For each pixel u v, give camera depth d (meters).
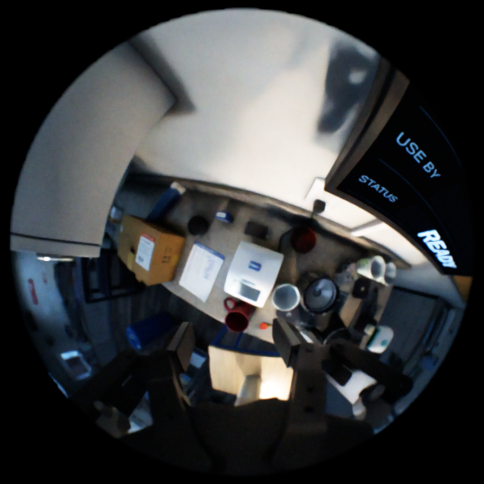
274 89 0.077
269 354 0.445
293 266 0.452
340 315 0.388
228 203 0.525
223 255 0.509
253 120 0.136
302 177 0.232
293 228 0.457
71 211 0.055
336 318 0.356
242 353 0.454
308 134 0.126
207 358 1.149
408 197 0.051
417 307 0.362
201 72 0.061
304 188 0.268
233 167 0.297
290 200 0.364
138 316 1.741
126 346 1.866
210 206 0.542
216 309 0.499
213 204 0.539
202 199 0.554
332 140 0.114
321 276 0.340
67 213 0.050
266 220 0.487
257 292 0.352
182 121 0.160
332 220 0.355
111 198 0.103
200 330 1.456
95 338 1.347
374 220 0.218
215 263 0.513
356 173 0.079
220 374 0.459
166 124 0.168
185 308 1.524
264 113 0.118
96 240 0.097
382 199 0.082
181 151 0.273
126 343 1.861
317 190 0.235
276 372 0.407
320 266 0.430
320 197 0.253
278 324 0.082
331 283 0.333
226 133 0.180
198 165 0.337
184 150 0.266
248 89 0.085
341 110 0.066
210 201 0.544
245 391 0.324
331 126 0.094
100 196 0.087
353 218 0.273
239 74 0.064
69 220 0.055
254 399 0.280
